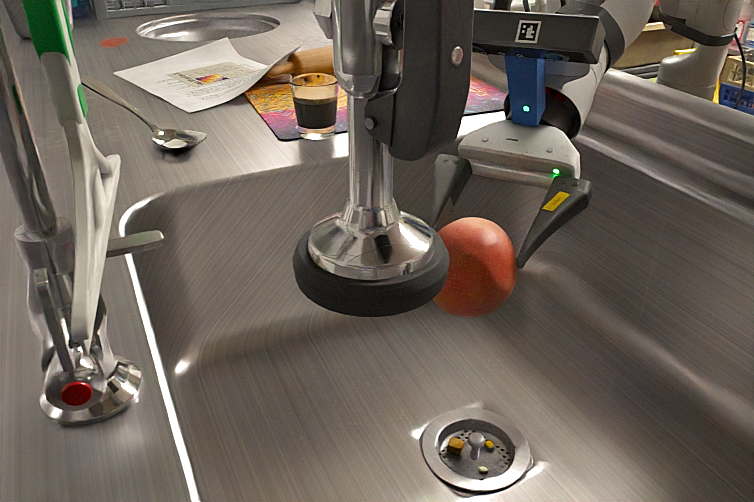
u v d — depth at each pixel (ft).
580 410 2.250
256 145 2.520
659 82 3.386
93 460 1.165
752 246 1.997
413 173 2.580
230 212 2.306
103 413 1.247
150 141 2.564
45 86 3.251
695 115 2.282
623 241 2.508
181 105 2.957
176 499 1.092
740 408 2.160
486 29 1.597
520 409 2.262
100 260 1.042
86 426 1.237
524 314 2.735
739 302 2.087
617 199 2.486
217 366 2.446
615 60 2.014
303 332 2.617
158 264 2.218
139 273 2.087
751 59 8.034
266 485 1.970
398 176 2.555
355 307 1.025
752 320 2.057
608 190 2.520
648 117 2.469
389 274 1.025
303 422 2.204
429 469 2.038
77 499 1.091
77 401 1.029
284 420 2.211
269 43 4.045
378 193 1.031
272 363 2.463
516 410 2.258
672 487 1.961
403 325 2.669
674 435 2.139
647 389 2.330
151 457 1.172
